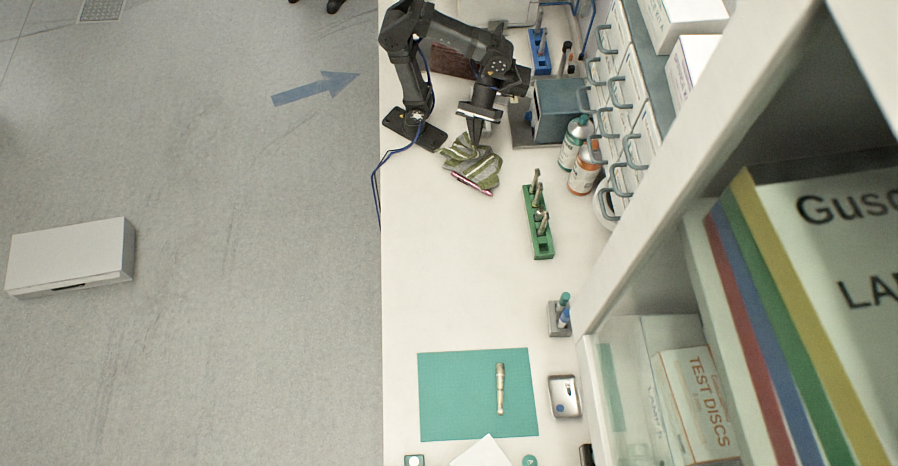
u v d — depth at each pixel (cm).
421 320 143.3
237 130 284.3
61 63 306.7
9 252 255.1
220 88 297.0
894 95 23.9
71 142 282.5
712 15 90.3
